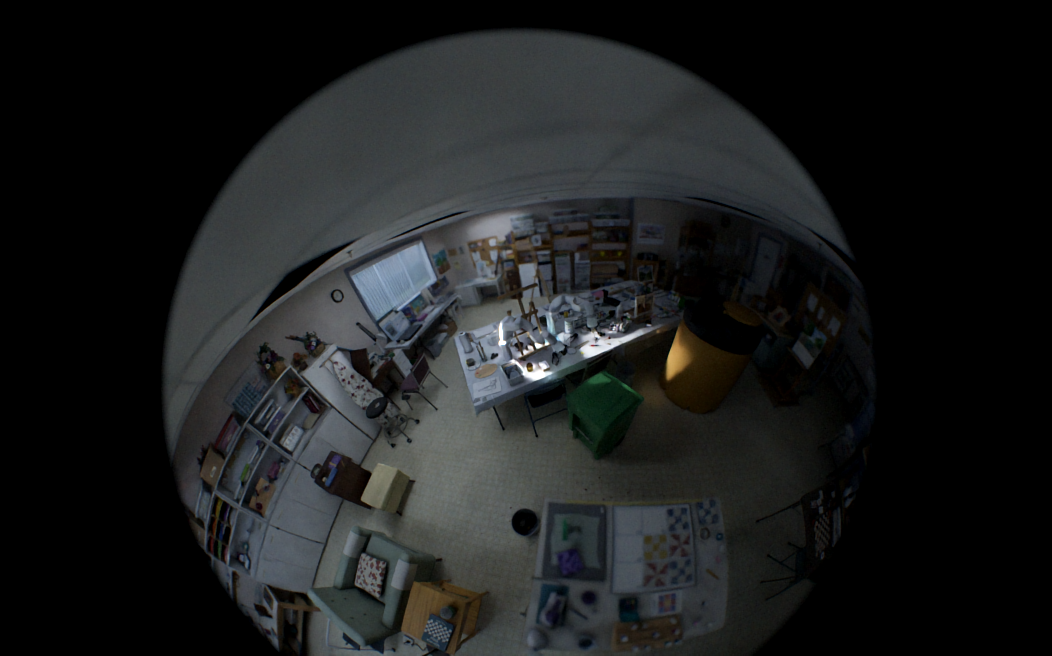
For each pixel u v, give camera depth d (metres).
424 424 2.839
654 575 0.735
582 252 4.523
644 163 0.392
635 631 0.529
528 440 2.384
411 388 2.769
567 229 4.149
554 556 0.936
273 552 0.886
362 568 1.121
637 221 3.594
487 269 4.968
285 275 0.516
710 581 0.590
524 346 2.487
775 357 1.965
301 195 0.125
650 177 0.623
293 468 1.497
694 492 1.559
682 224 3.290
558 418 2.523
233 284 0.160
